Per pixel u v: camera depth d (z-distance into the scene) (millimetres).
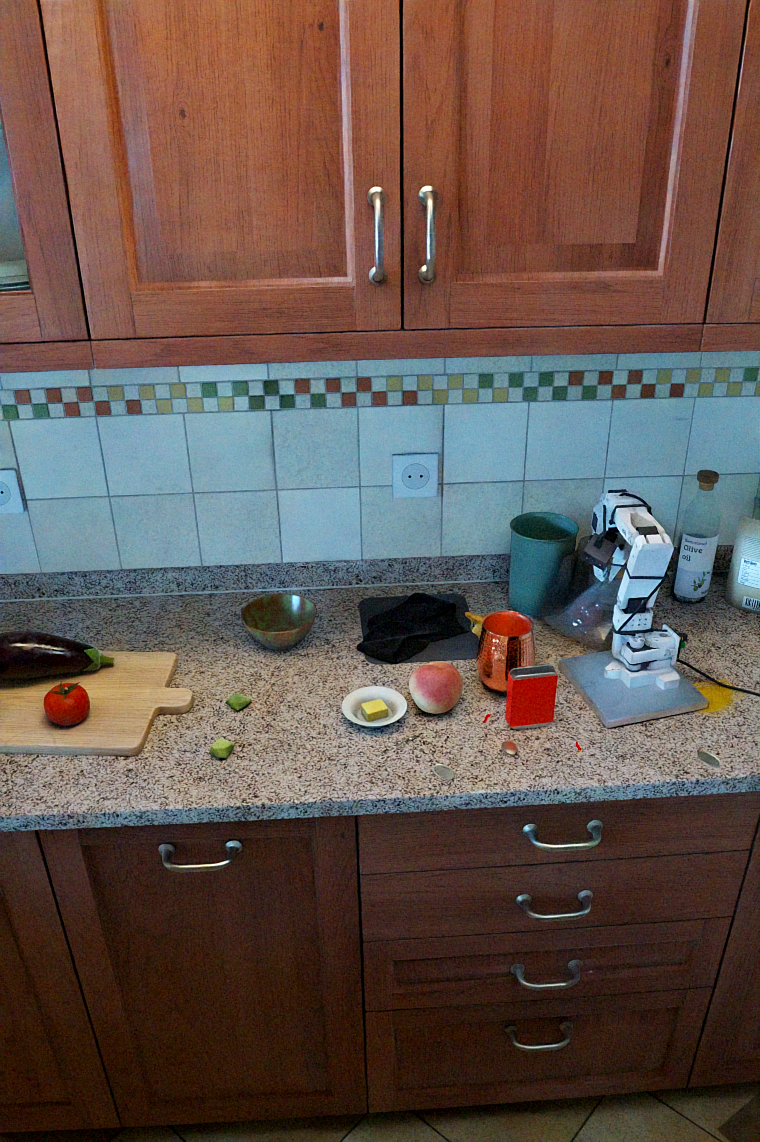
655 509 1726
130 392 1553
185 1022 1492
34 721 1363
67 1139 1706
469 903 1393
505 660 1384
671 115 1111
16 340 1185
